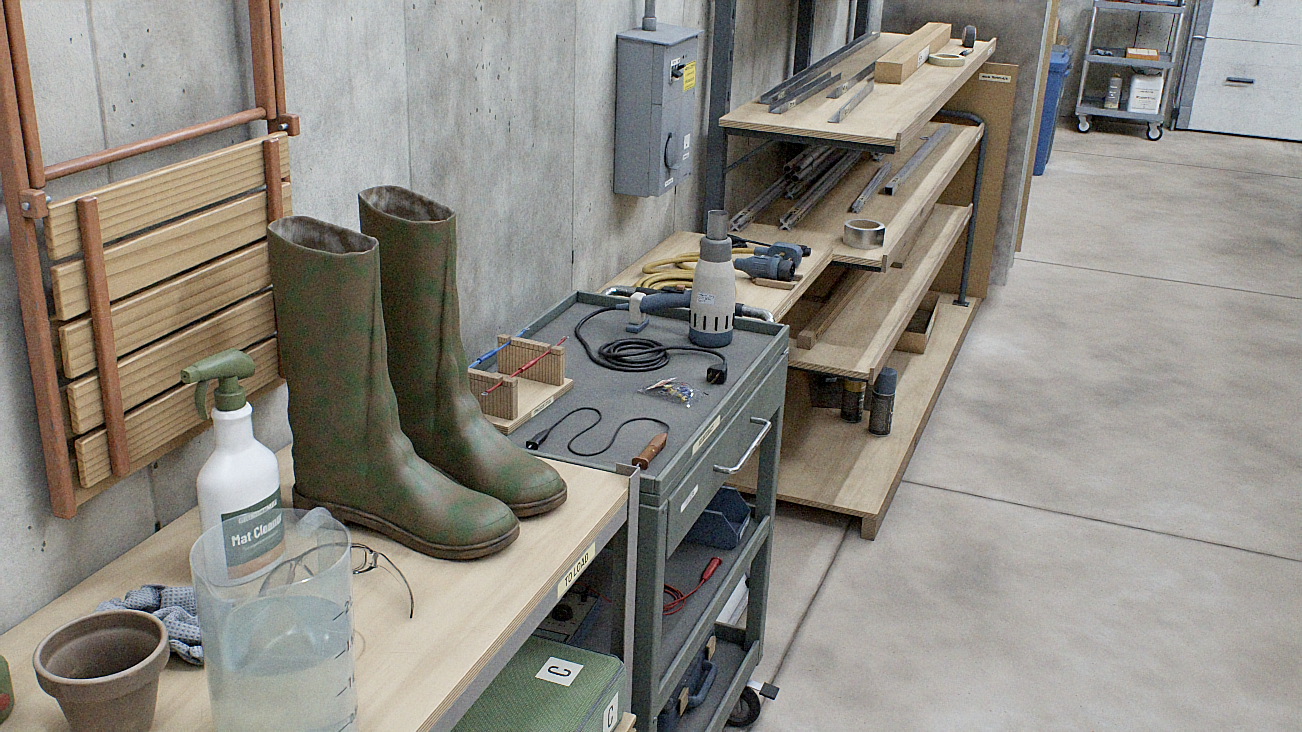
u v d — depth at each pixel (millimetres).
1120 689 2838
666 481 1816
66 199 1264
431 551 1507
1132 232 6200
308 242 1499
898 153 4186
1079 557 3357
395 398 1527
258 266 1565
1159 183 7124
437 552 1504
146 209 1365
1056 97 6999
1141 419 4180
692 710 2456
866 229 3188
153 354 1418
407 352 1614
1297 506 3663
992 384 4404
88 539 1446
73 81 1310
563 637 2073
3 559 1334
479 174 2169
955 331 4634
